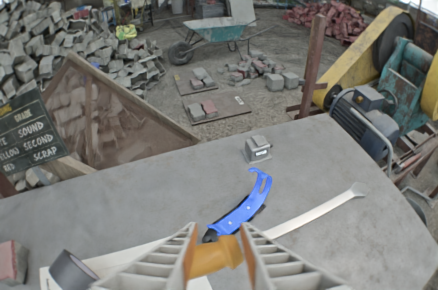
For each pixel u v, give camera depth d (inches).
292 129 27.62
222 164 23.51
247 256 4.18
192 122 79.52
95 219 18.23
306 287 2.62
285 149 25.01
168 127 60.57
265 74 105.03
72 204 19.23
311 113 52.02
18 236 15.09
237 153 24.66
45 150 17.90
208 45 148.14
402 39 37.26
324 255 15.76
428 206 48.97
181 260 3.31
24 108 14.12
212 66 118.33
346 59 42.31
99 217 18.44
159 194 20.72
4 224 15.62
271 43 152.81
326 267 14.95
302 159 23.83
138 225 18.16
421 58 35.13
